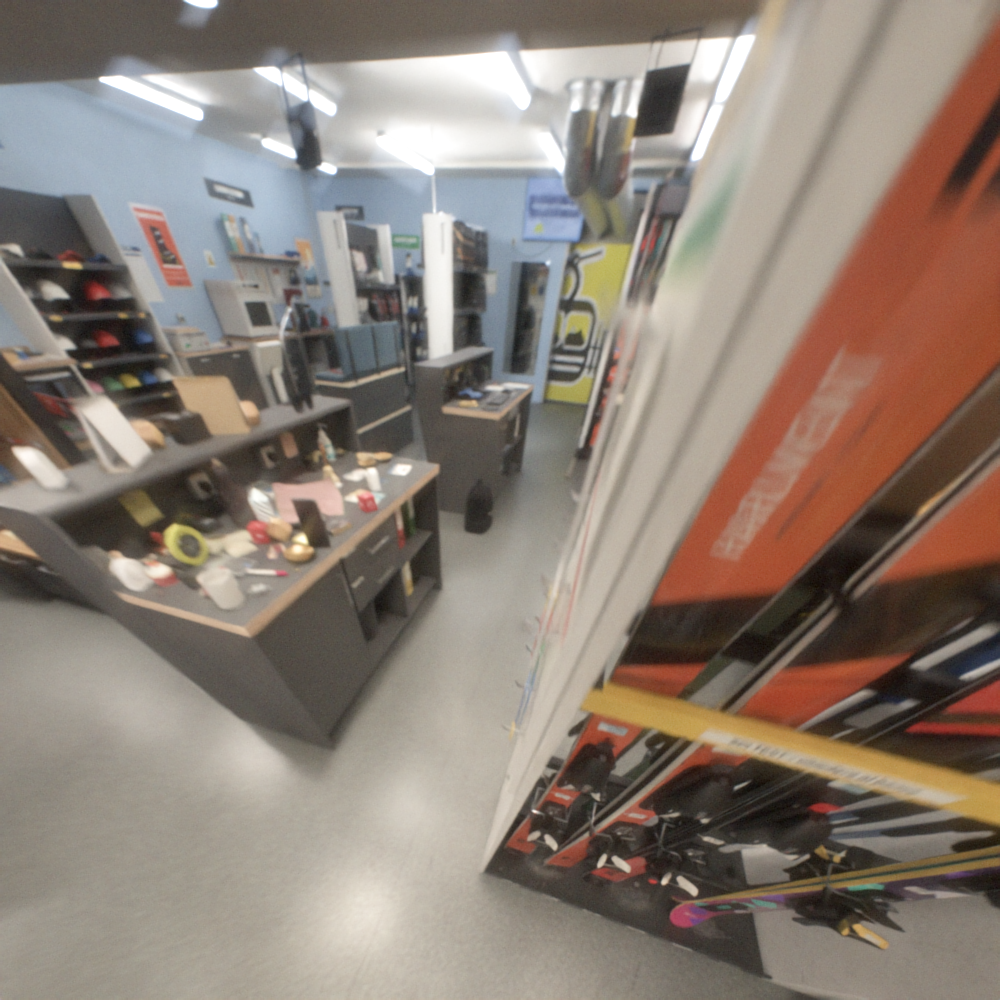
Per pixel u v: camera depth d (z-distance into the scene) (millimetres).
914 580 261
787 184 88
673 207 3632
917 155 154
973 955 701
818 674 343
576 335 6212
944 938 749
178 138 3918
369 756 1629
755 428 240
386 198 5478
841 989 911
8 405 1527
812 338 204
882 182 80
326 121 3535
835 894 705
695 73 2432
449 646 2147
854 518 264
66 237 3361
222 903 1227
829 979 946
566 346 6364
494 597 2506
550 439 5232
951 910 751
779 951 1111
